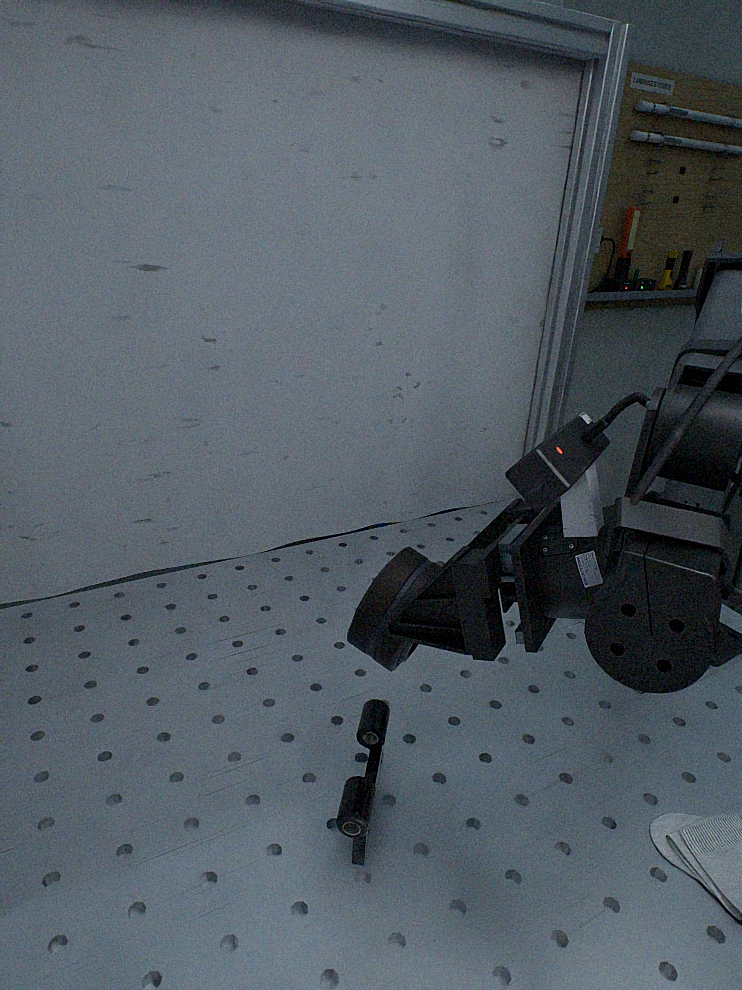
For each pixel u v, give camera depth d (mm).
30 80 582
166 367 750
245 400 805
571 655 733
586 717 645
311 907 460
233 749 587
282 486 887
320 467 907
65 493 749
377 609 465
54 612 758
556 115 856
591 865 500
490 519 1035
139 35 610
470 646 404
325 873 484
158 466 795
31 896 456
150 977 419
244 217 718
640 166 2028
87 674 666
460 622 429
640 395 393
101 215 657
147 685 656
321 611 787
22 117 590
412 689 670
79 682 655
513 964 431
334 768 573
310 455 892
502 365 985
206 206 698
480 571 385
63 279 660
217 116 666
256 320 771
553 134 866
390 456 960
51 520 751
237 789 548
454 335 923
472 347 951
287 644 727
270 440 846
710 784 576
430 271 859
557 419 1031
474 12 714
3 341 654
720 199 2279
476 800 550
